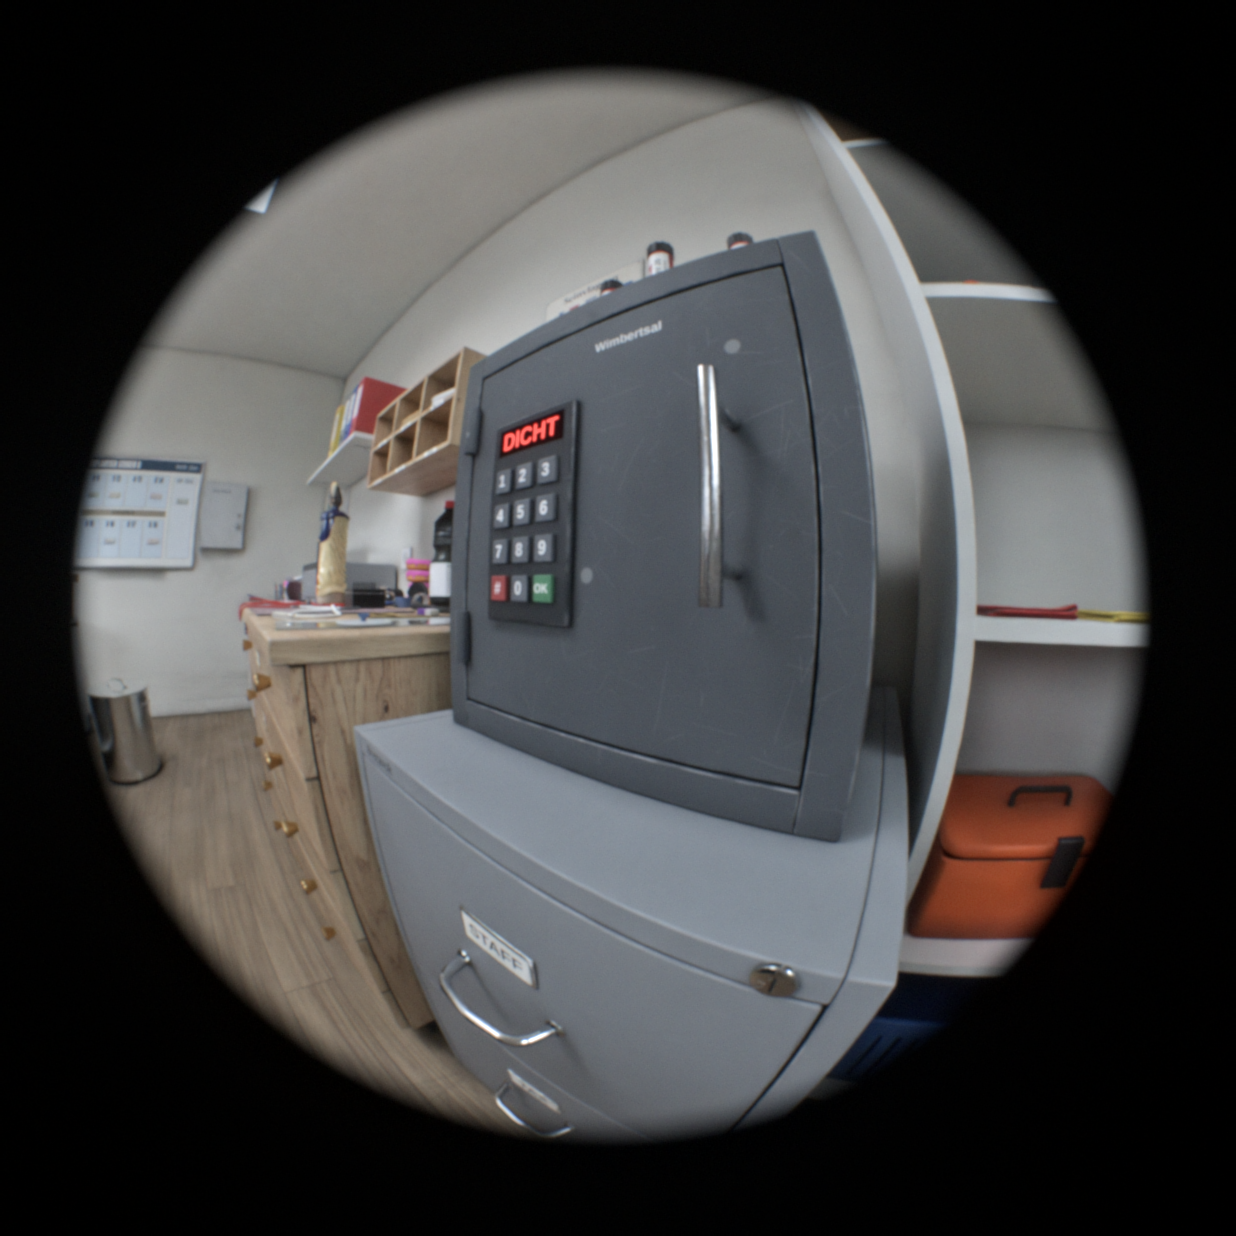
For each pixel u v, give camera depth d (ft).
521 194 3.609
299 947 1.760
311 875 1.775
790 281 0.637
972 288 0.678
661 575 0.860
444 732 1.247
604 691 0.954
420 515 4.914
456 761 1.027
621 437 0.917
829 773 0.640
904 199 0.938
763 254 0.662
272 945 1.639
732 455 0.757
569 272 3.354
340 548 3.687
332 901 1.364
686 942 0.443
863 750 1.072
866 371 1.888
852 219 1.330
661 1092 0.444
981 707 1.538
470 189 3.360
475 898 0.764
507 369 1.187
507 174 3.184
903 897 0.421
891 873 0.490
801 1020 0.322
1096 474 1.004
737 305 0.720
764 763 0.722
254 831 2.999
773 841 0.665
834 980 0.310
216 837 2.580
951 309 0.799
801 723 0.681
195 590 5.776
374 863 1.352
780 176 1.925
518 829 0.722
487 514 1.223
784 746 0.699
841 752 0.629
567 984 0.594
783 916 0.452
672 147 2.488
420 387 3.657
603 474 0.950
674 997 0.448
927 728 1.136
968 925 0.776
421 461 3.464
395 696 1.508
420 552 4.889
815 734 0.661
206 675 5.981
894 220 1.116
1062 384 0.823
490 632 1.213
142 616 4.641
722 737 0.777
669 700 0.850
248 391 6.156
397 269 4.792
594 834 0.721
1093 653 1.078
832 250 1.853
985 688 1.531
